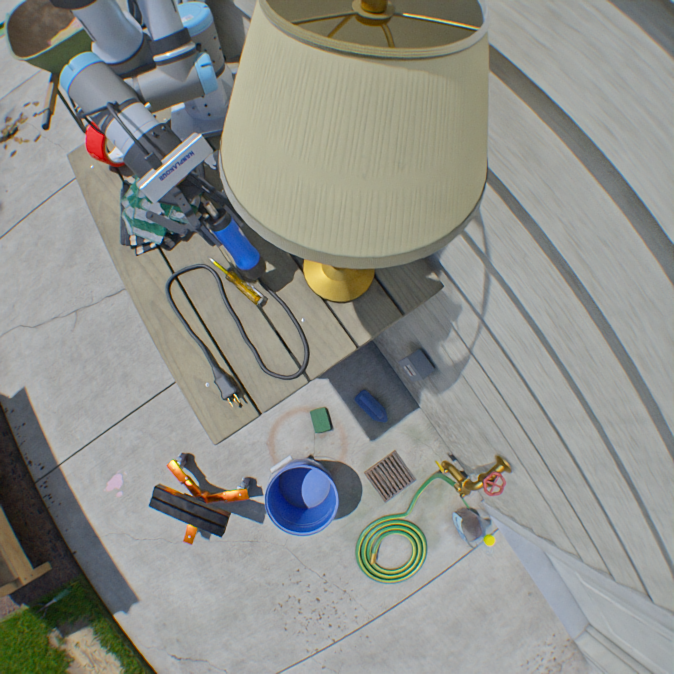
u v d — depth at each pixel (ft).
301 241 0.802
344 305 1.876
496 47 0.769
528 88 0.805
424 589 4.047
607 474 1.447
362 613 3.980
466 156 0.653
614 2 0.461
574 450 1.616
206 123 2.060
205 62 1.312
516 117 0.900
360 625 3.942
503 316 1.624
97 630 3.675
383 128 0.540
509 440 2.357
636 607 1.656
